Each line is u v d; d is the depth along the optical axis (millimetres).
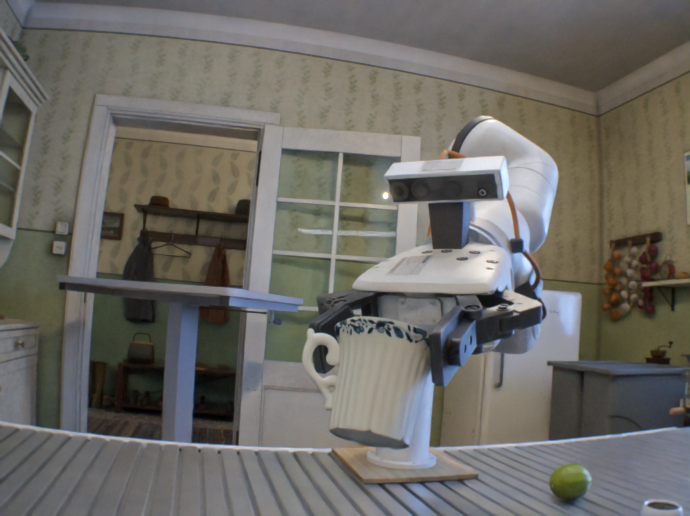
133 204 5035
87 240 2818
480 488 811
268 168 3021
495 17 2868
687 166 2827
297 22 3114
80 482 679
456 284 334
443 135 3392
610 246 3451
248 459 909
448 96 3431
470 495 774
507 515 680
